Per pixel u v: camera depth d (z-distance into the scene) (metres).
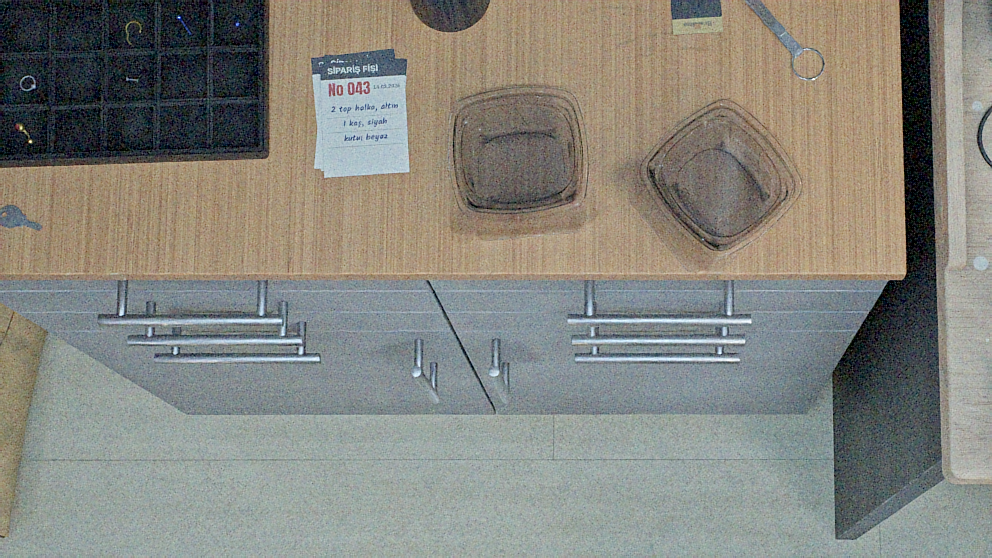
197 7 1.462
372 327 1.695
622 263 1.432
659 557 2.292
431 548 2.293
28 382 2.271
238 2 1.462
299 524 2.297
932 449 1.536
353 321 1.667
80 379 2.328
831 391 2.330
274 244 1.433
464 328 1.701
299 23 1.465
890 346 1.792
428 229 1.436
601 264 1.432
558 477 2.309
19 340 2.255
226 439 2.315
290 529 2.296
